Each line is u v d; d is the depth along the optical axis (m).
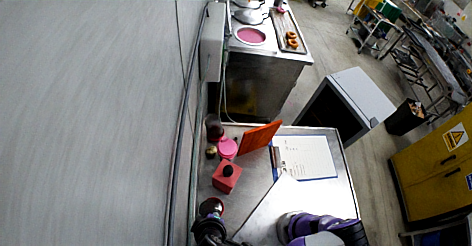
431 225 1.396
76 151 0.078
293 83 1.433
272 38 1.257
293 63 1.238
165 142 0.270
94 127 0.095
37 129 0.051
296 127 0.898
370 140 2.119
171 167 0.314
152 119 0.206
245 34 1.266
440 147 1.285
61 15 0.055
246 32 1.282
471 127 0.968
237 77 1.358
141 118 0.172
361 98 1.195
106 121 0.109
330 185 0.773
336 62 2.873
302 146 0.851
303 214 0.577
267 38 1.238
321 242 0.247
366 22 3.069
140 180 0.171
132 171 0.152
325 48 3.043
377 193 1.746
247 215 0.657
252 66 1.272
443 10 4.736
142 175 0.177
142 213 0.171
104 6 0.087
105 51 0.099
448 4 4.402
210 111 1.935
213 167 0.734
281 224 0.601
